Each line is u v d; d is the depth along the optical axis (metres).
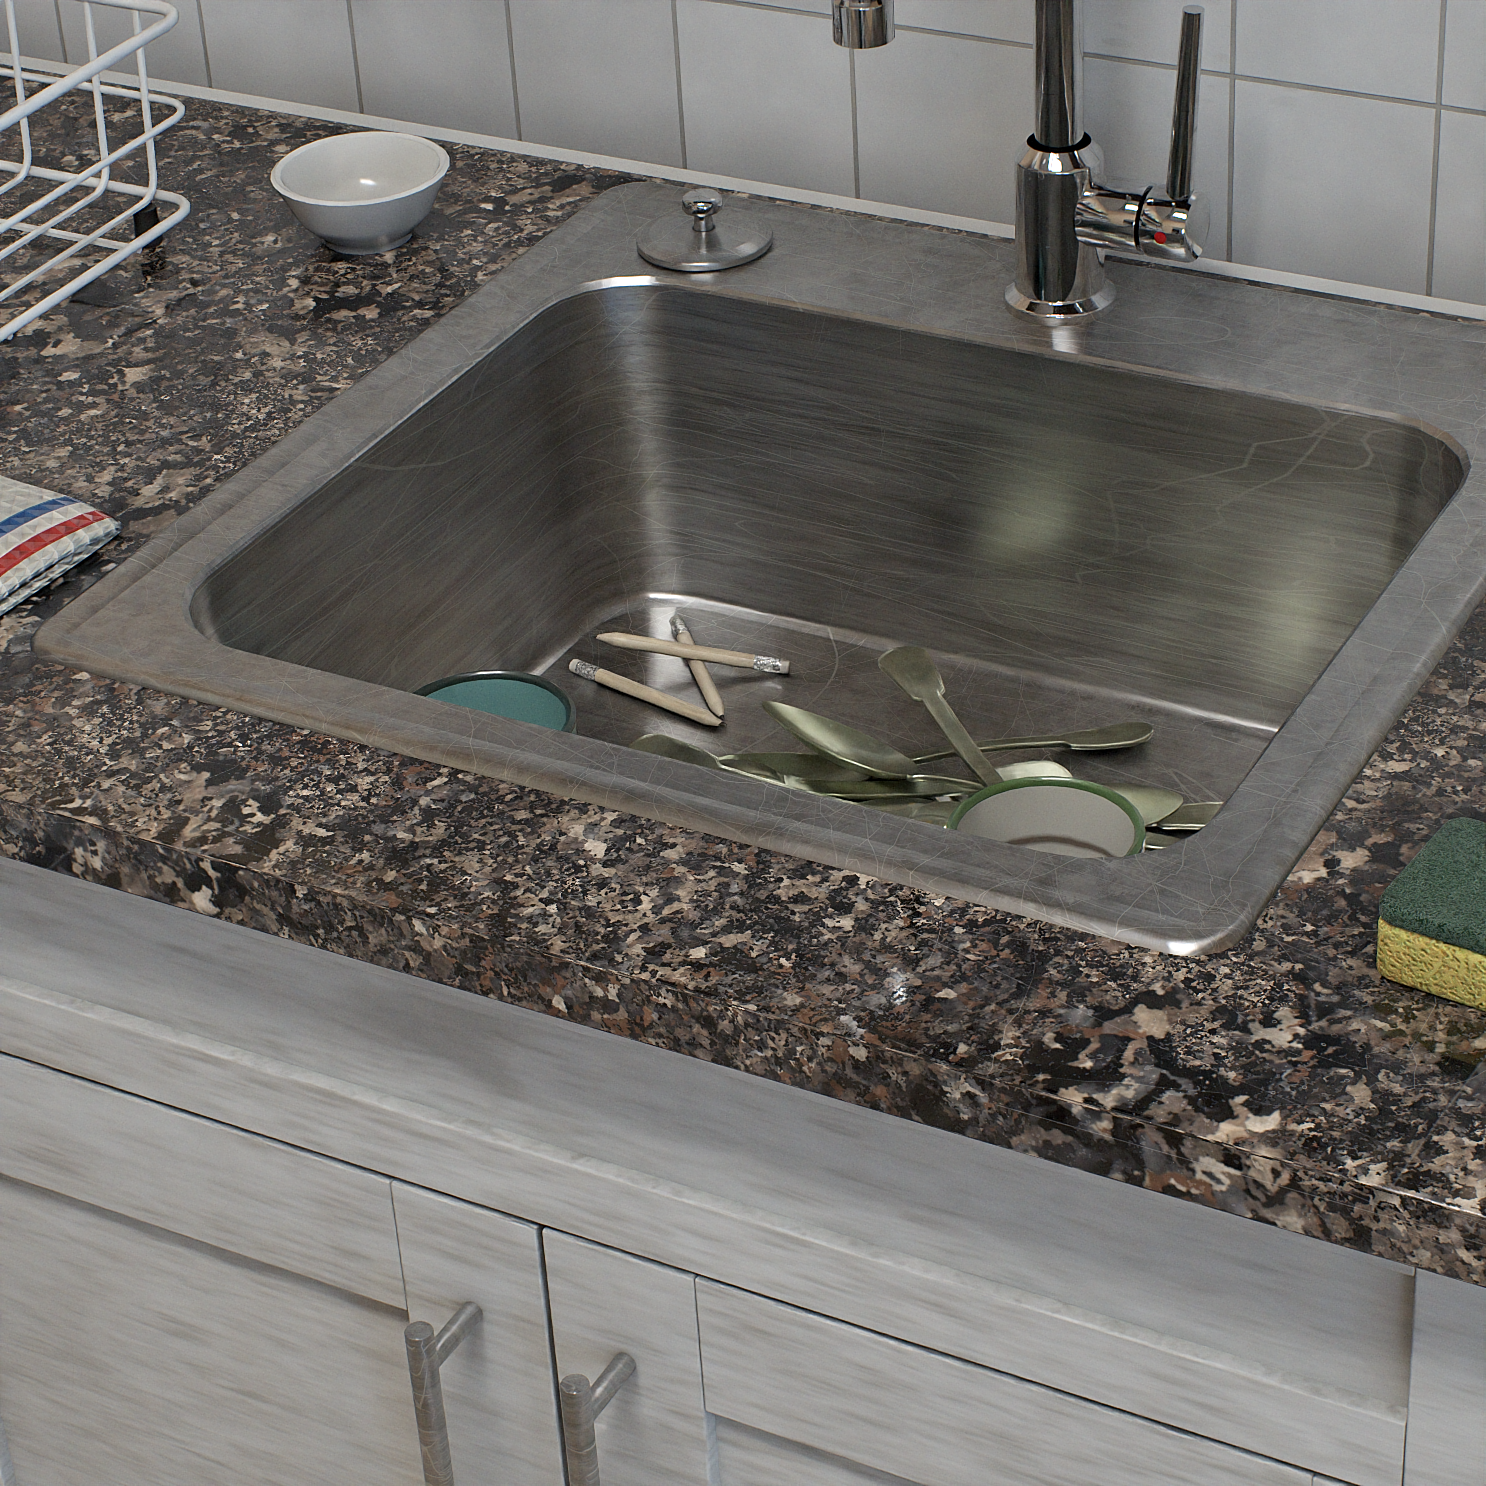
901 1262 1.360
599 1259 1.440
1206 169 1.722
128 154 1.939
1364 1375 1.282
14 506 1.586
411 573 1.689
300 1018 1.467
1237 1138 1.195
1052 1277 1.333
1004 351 1.691
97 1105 1.549
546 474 1.779
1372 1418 1.280
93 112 1.991
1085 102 1.735
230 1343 1.604
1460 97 1.640
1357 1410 1.282
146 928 1.485
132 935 1.492
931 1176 1.337
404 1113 1.454
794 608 1.817
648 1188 1.405
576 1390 1.422
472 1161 1.448
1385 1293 1.258
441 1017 1.425
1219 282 1.726
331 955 1.426
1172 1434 1.333
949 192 1.798
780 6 1.791
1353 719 1.398
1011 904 1.309
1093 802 1.515
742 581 1.826
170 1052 1.506
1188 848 1.333
